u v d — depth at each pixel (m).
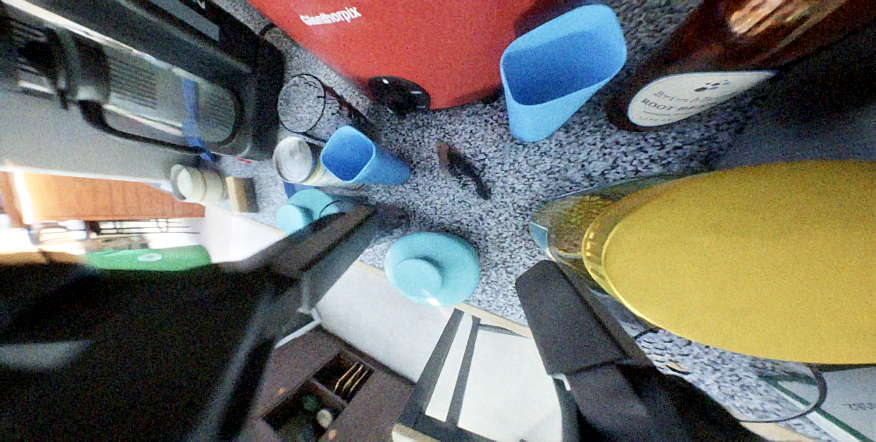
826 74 0.113
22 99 0.301
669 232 0.060
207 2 0.244
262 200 0.423
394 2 0.111
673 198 0.058
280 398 1.173
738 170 0.053
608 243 0.066
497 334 1.183
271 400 1.153
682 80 0.115
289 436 1.248
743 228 0.054
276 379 1.271
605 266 0.067
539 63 0.148
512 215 0.232
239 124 0.339
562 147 0.204
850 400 0.136
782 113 0.126
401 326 1.464
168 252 2.268
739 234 0.054
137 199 1.955
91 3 0.213
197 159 0.509
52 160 0.338
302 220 0.239
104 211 1.821
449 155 0.239
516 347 1.149
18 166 0.318
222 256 2.411
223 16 0.259
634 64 0.176
